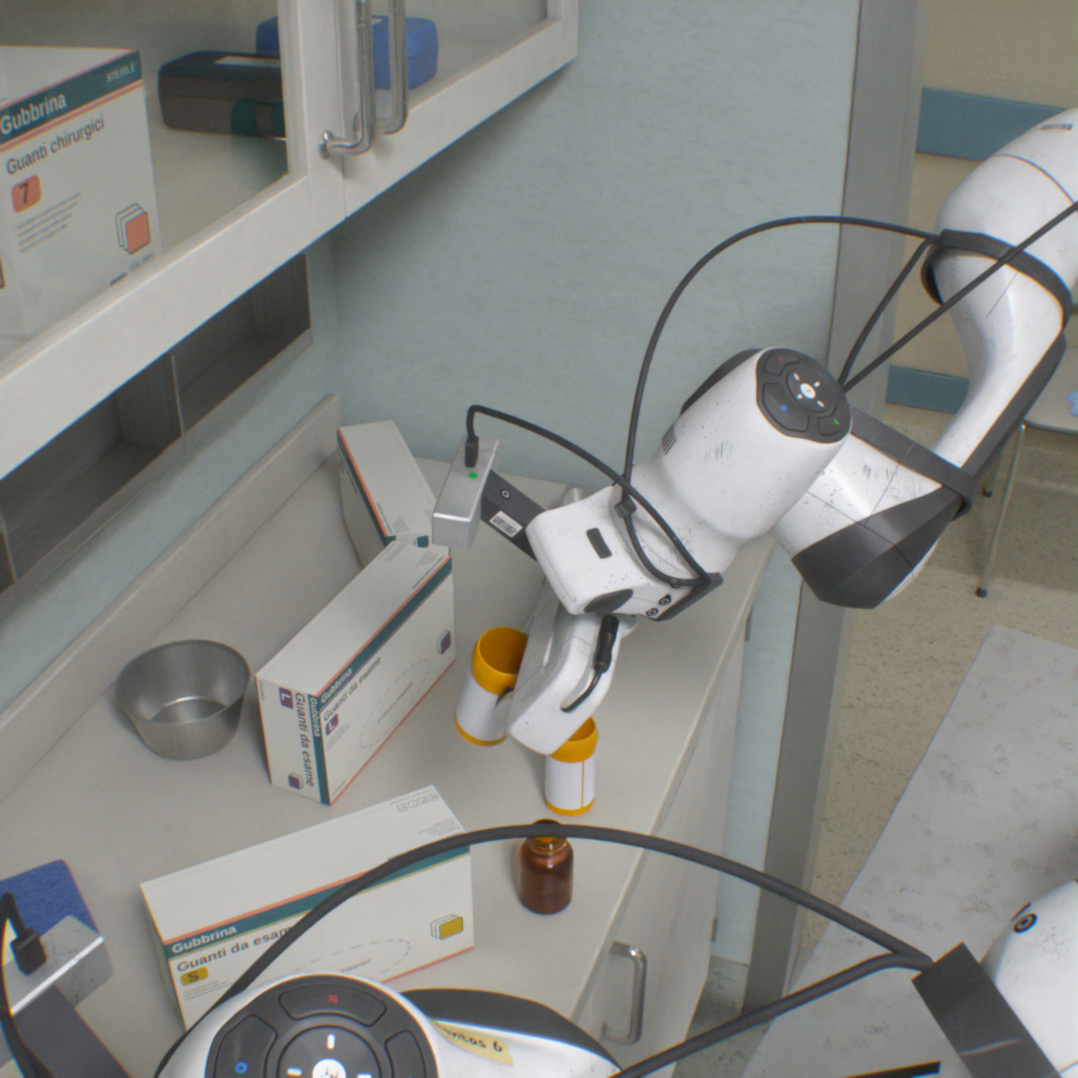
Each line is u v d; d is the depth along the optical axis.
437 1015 0.486
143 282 0.799
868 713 2.791
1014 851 1.343
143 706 1.351
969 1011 0.401
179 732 1.279
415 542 1.423
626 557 0.879
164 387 1.314
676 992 1.808
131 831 1.231
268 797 1.273
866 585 0.899
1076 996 0.385
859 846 2.478
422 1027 0.437
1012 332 0.933
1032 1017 0.390
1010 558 3.264
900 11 1.350
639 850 1.222
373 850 1.044
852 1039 1.157
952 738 1.487
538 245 1.632
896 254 1.559
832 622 1.750
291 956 1.028
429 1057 0.430
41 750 1.306
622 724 1.364
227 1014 0.428
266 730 1.250
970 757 1.461
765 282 1.560
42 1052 0.557
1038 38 2.995
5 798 1.262
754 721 1.880
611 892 1.179
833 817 2.542
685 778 1.526
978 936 1.252
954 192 0.974
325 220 0.996
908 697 2.832
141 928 1.135
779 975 2.105
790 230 1.519
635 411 0.874
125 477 1.308
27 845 1.212
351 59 0.982
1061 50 2.990
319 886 1.012
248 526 1.627
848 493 0.892
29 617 1.279
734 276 1.570
